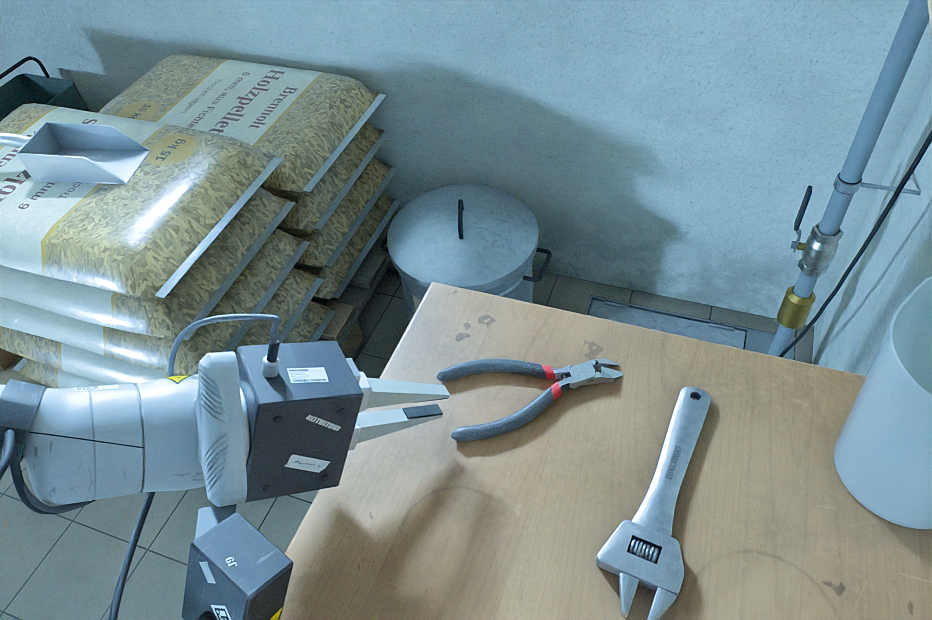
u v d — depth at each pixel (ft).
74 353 4.479
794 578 1.600
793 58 4.124
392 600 1.636
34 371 4.942
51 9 5.970
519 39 4.650
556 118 4.997
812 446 1.816
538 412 1.922
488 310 2.215
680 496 1.753
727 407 1.913
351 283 5.674
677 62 4.387
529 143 5.240
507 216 4.945
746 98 4.400
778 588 1.588
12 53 6.570
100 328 4.105
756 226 5.071
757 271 5.366
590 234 5.688
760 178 4.776
